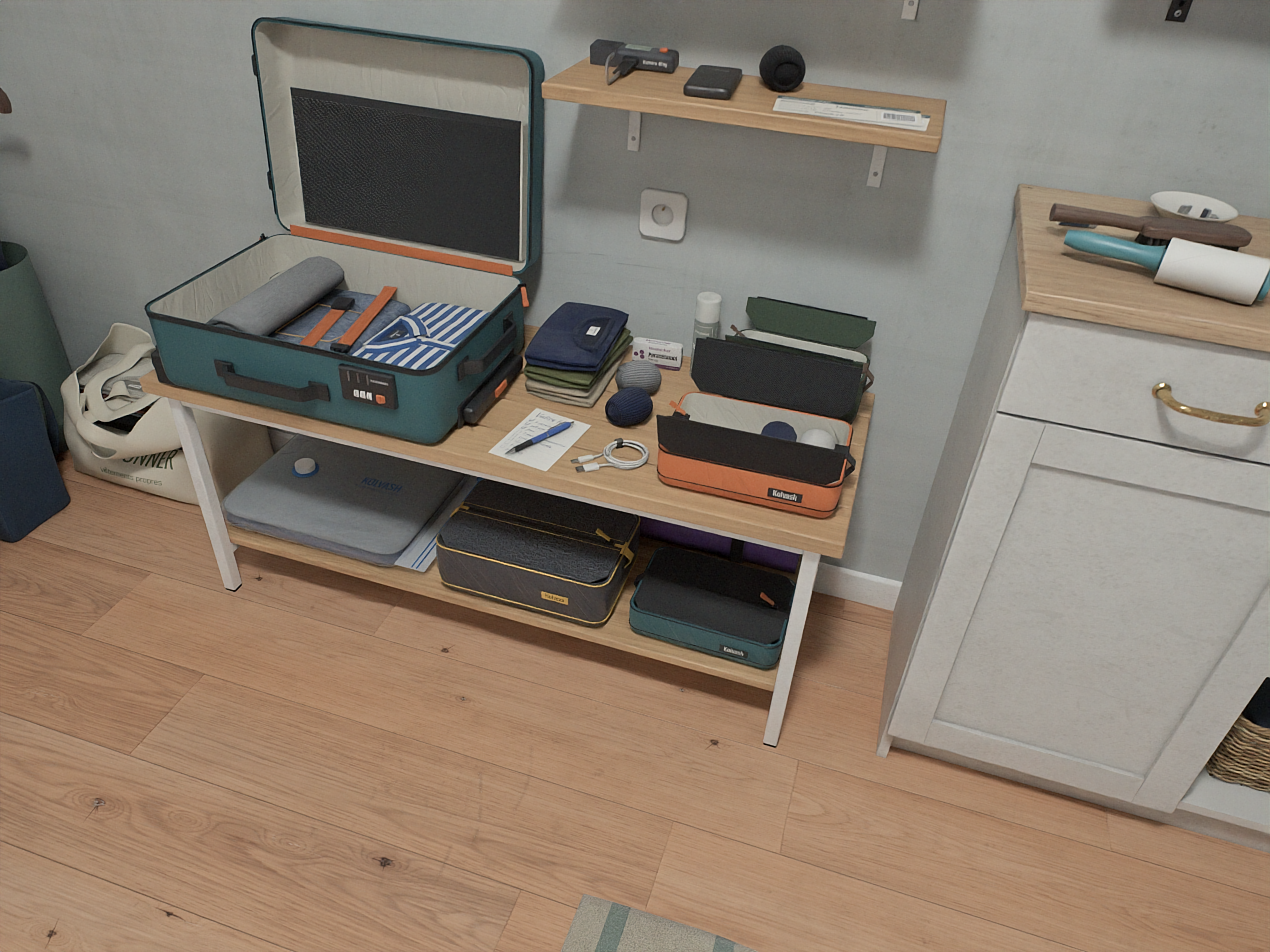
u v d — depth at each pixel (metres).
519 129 1.509
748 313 1.572
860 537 1.825
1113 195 1.340
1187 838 1.496
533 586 1.595
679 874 1.398
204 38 1.649
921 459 1.683
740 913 1.354
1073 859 1.454
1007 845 1.468
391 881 1.365
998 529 1.240
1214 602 1.211
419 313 1.606
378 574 1.711
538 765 1.542
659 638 1.597
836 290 1.550
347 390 1.367
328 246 1.680
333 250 1.681
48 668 1.655
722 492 1.332
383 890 1.354
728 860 1.421
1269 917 1.394
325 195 1.684
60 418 2.141
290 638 1.743
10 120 1.891
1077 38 1.245
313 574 1.887
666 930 1.317
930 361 1.570
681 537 1.760
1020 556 1.262
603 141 1.529
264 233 1.854
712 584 1.628
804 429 1.435
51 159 1.916
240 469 2.067
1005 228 1.411
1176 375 1.052
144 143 1.820
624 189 1.565
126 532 1.962
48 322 2.064
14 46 1.785
